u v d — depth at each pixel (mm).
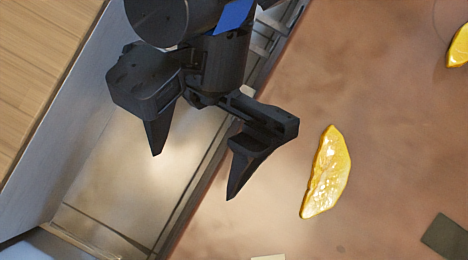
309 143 1084
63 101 1185
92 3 1077
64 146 1433
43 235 1798
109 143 1969
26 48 1072
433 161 1090
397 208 1087
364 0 1092
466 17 1097
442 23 1095
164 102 804
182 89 811
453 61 1080
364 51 1090
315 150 1084
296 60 1086
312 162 1084
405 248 1086
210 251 1076
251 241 1078
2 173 1067
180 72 799
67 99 1208
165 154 1974
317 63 1087
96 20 1096
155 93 785
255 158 891
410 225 1087
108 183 1967
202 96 845
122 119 1972
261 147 837
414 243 1087
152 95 784
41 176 1365
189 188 1975
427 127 1091
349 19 1090
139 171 1971
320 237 1082
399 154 1089
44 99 1072
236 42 835
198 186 1711
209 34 805
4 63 1070
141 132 1973
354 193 1085
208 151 1979
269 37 1991
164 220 1971
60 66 1073
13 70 1071
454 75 1094
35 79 1072
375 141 1088
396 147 1089
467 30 1081
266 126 846
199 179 1888
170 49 1460
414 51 1093
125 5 785
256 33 1990
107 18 1166
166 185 1973
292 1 1996
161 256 1599
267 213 1080
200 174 1976
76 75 1173
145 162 1972
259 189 1080
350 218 1084
